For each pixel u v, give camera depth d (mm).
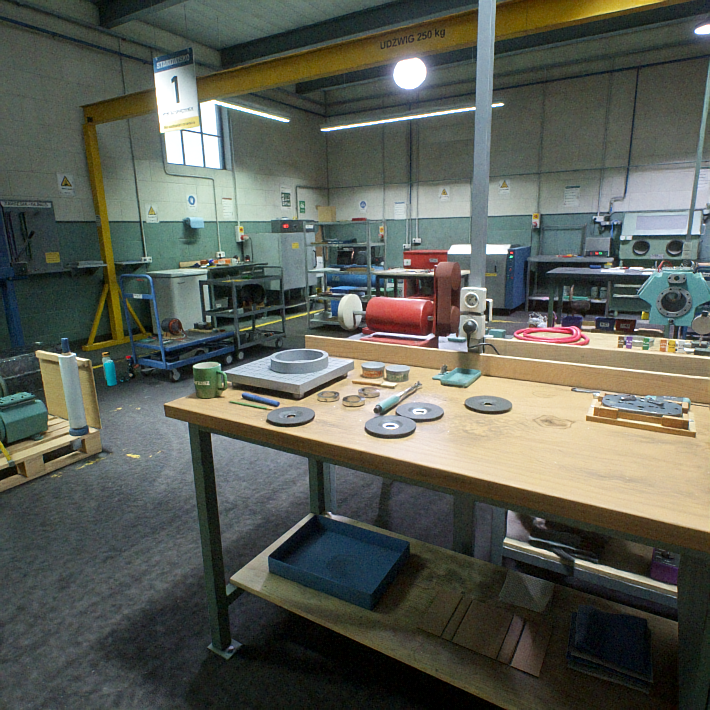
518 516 2029
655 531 836
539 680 1297
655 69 6976
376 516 2414
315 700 1477
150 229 6723
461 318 1634
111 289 6156
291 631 1734
